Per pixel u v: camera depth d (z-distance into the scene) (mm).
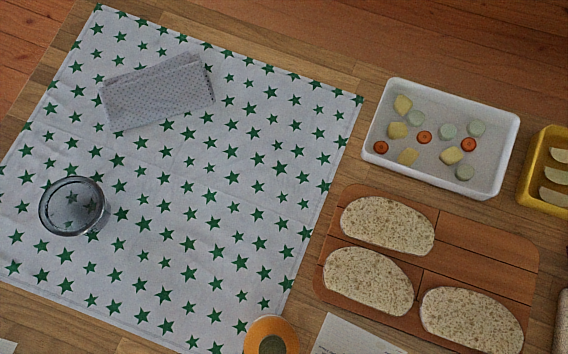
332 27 1982
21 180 861
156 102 891
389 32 1970
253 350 604
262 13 2008
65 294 802
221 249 818
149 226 832
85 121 893
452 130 856
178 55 926
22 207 847
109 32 947
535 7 1985
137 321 786
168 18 956
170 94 896
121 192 851
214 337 777
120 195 850
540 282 795
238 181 853
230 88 908
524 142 865
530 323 777
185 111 884
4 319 793
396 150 863
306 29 1982
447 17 1983
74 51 936
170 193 849
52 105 903
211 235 825
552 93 1874
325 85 906
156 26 949
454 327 744
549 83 1887
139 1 968
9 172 866
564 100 1865
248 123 886
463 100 847
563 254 807
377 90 902
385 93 894
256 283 800
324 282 767
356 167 858
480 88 1888
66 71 923
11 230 835
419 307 759
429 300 756
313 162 861
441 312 751
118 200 847
